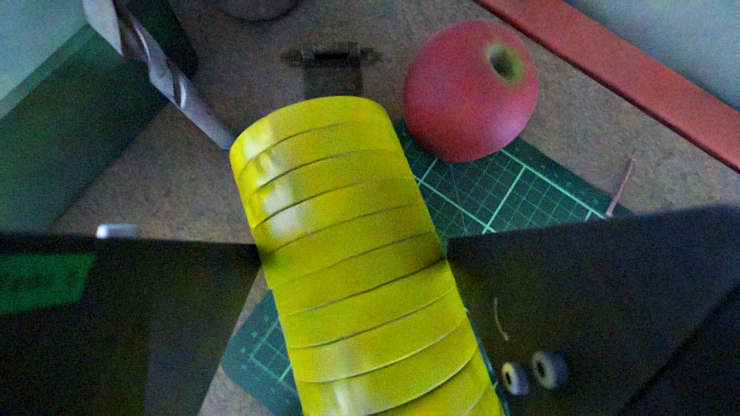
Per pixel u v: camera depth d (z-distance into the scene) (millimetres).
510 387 65
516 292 67
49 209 159
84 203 173
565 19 217
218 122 159
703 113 207
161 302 60
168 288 62
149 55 107
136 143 182
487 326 83
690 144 204
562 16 217
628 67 211
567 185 190
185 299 68
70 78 130
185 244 68
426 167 187
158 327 59
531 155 193
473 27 133
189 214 175
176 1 204
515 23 216
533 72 139
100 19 89
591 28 216
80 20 119
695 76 252
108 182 177
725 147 203
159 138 184
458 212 182
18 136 126
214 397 157
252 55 199
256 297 168
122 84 152
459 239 105
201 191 179
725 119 207
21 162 133
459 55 127
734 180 200
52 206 160
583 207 188
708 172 200
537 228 58
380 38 207
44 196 152
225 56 198
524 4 217
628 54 214
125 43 102
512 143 194
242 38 201
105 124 157
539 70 209
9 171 131
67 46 118
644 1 233
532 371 62
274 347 161
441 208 182
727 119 207
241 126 188
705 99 210
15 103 114
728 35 220
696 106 208
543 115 202
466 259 98
